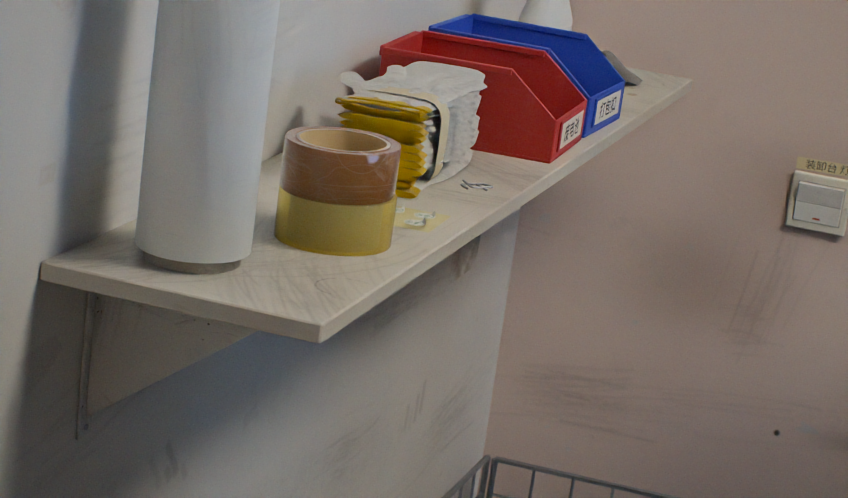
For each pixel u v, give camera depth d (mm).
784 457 3087
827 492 3078
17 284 1698
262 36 1694
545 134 2256
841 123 2939
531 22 2592
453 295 2899
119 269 1729
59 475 1849
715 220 3035
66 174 1737
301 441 2441
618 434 3166
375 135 1896
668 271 3078
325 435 2518
